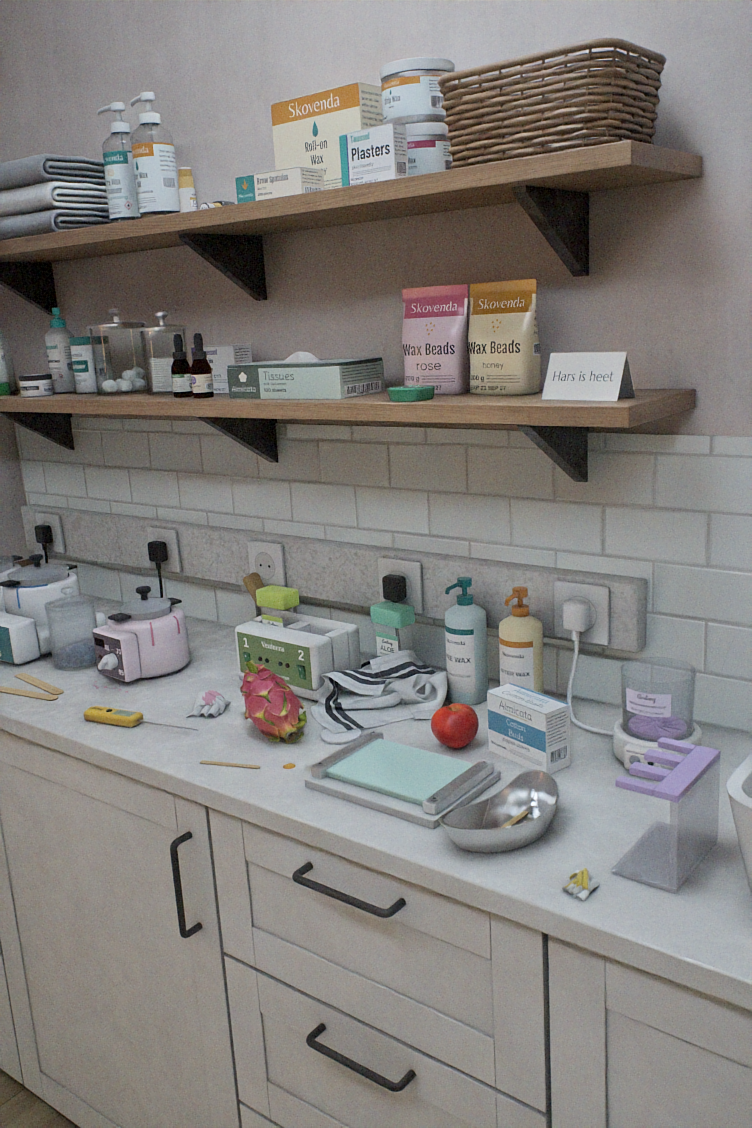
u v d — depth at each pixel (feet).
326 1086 4.217
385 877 3.682
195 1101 4.897
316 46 4.975
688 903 3.181
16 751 5.175
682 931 3.044
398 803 3.848
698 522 4.293
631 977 3.102
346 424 5.418
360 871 3.759
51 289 6.675
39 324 6.914
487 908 3.353
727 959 2.907
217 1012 4.577
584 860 3.456
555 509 4.709
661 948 2.972
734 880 3.292
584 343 4.457
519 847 3.548
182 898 4.377
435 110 4.300
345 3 4.816
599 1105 3.301
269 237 5.449
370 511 5.418
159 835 4.562
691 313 4.136
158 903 4.698
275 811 3.931
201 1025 4.685
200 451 6.153
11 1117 6.345
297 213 4.419
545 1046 3.397
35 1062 5.879
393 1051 3.880
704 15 3.849
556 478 4.667
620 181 3.936
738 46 3.801
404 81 4.271
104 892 4.979
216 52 5.379
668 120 4.018
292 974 4.164
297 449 5.645
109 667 5.337
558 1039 3.345
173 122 5.692
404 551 5.265
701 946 2.970
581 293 4.412
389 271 5.014
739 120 3.856
